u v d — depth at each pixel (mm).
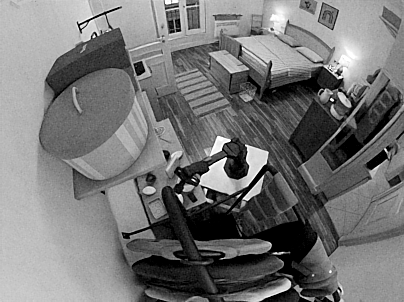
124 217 683
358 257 821
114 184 405
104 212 521
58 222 263
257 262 376
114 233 515
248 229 1648
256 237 914
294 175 1930
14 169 179
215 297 189
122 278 387
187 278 295
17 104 211
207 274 222
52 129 283
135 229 741
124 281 385
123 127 332
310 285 335
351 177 1239
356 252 924
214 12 3086
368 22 998
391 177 1519
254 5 3115
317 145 1656
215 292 203
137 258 580
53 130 281
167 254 353
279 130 2300
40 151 285
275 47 2631
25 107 243
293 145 2160
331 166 1278
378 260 507
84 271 255
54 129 283
